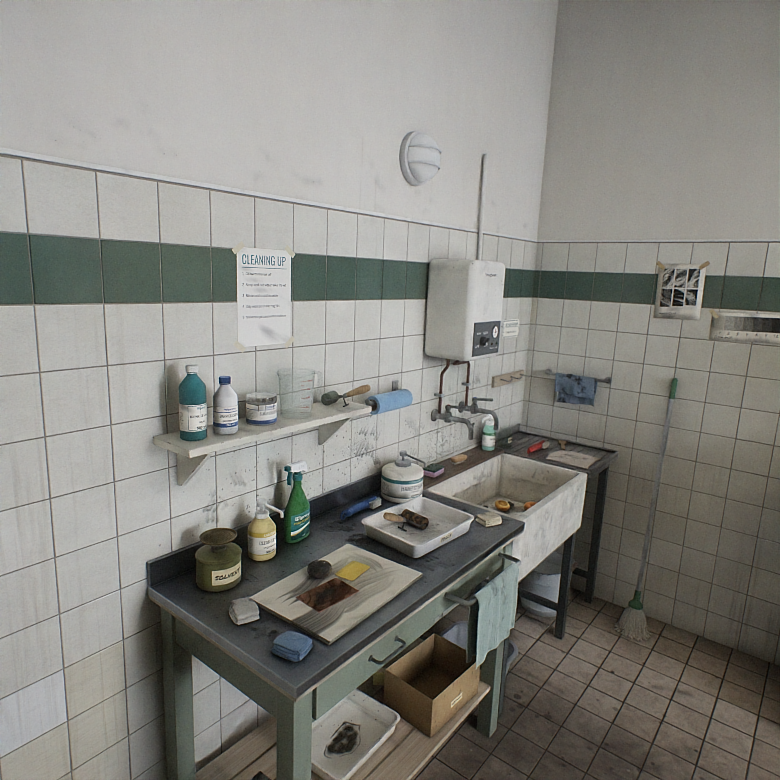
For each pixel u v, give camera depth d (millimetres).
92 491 1438
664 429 2882
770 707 2489
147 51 1387
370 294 2164
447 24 2294
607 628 3003
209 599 1547
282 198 1764
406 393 2261
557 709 2422
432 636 2276
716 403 2779
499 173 2799
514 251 3033
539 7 2856
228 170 1611
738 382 2710
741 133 2584
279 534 1941
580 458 2920
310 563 1667
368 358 2214
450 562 1800
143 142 1412
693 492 2896
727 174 2636
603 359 3089
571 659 2744
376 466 2362
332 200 1945
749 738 2314
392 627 1507
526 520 2197
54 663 1431
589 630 2977
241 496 1821
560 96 3057
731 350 2711
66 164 1280
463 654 2197
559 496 2450
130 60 1359
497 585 1863
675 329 2849
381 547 1879
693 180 2724
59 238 1290
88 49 1285
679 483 2932
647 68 2783
